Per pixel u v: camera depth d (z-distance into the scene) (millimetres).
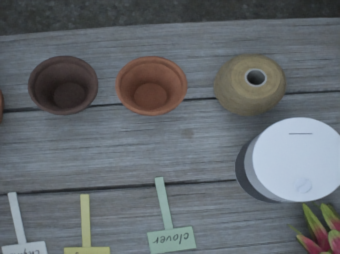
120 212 808
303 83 853
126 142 826
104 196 811
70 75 805
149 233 800
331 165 688
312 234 793
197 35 859
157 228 806
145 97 830
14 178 810
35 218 801
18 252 787
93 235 800
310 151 690
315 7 1711
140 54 850
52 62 761
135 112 760
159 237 800
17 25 1660
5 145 817
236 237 808
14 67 838
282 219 816
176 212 811
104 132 827
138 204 811
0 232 795
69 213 804
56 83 816
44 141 821
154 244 798
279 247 808
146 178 818
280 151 689
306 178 684
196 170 823
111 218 806
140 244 801
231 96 763
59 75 800
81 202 804
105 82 840
